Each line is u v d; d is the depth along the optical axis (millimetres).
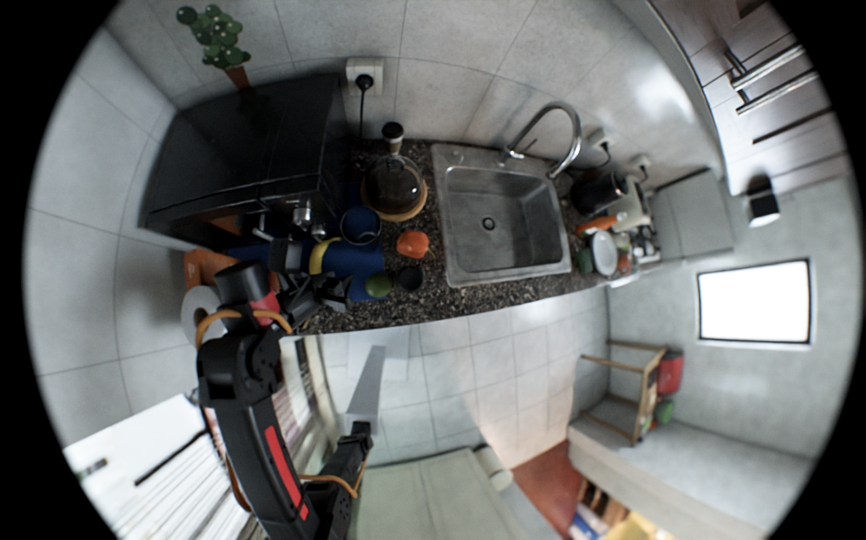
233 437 95
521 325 1644
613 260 768
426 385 1374
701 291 996
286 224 353
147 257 178
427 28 248
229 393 119
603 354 1920
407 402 1316
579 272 725
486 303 598
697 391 874
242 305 149
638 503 663
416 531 581
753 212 256
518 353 1605
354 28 220
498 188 806
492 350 1545
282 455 124
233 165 224
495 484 1012
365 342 1294
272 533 67
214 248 360
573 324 1818
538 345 1669
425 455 1276
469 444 1381
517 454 1478
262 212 278
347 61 278
